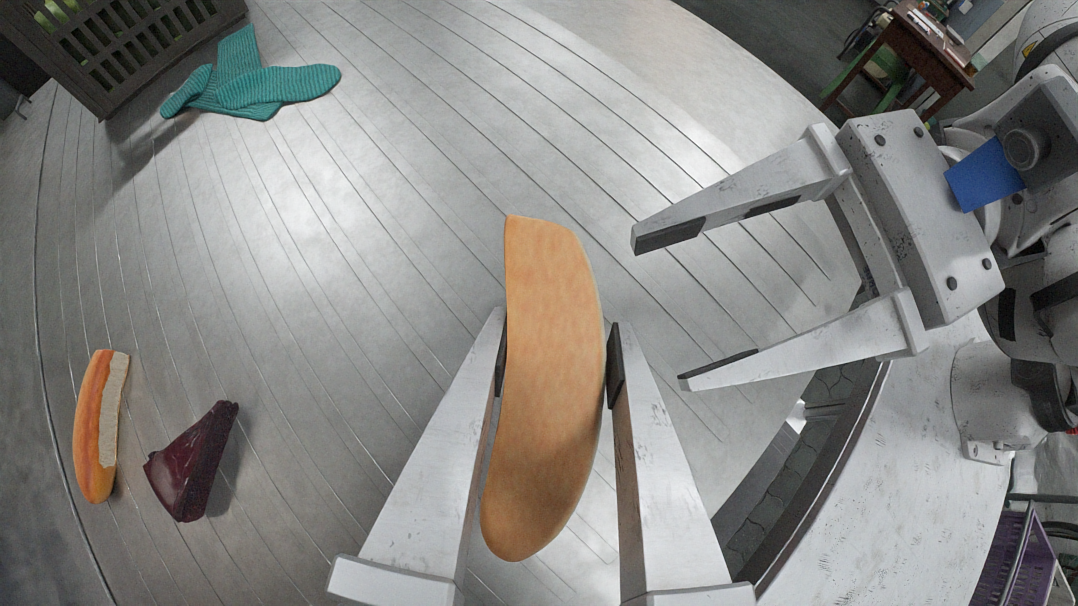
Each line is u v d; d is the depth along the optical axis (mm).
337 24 408
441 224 314
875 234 135
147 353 242
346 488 237
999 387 248
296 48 386
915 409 301
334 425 250
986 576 658
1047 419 187
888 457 281
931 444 288
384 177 325
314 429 248
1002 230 107
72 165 297
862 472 274
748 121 422
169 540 191
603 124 369
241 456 231
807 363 126
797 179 142
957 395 302
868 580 236
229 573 195
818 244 351
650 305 307
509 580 228
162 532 192
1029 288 119
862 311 125
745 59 528
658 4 556
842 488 268
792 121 463
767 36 1884
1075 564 757
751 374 129
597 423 142
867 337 122
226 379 249
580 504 252
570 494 141
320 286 285
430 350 279
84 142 314
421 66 380
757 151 394
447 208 318
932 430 294
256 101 339
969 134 110
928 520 258
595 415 141
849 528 255
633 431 112
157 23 300
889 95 1373
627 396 125
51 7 170
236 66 366
